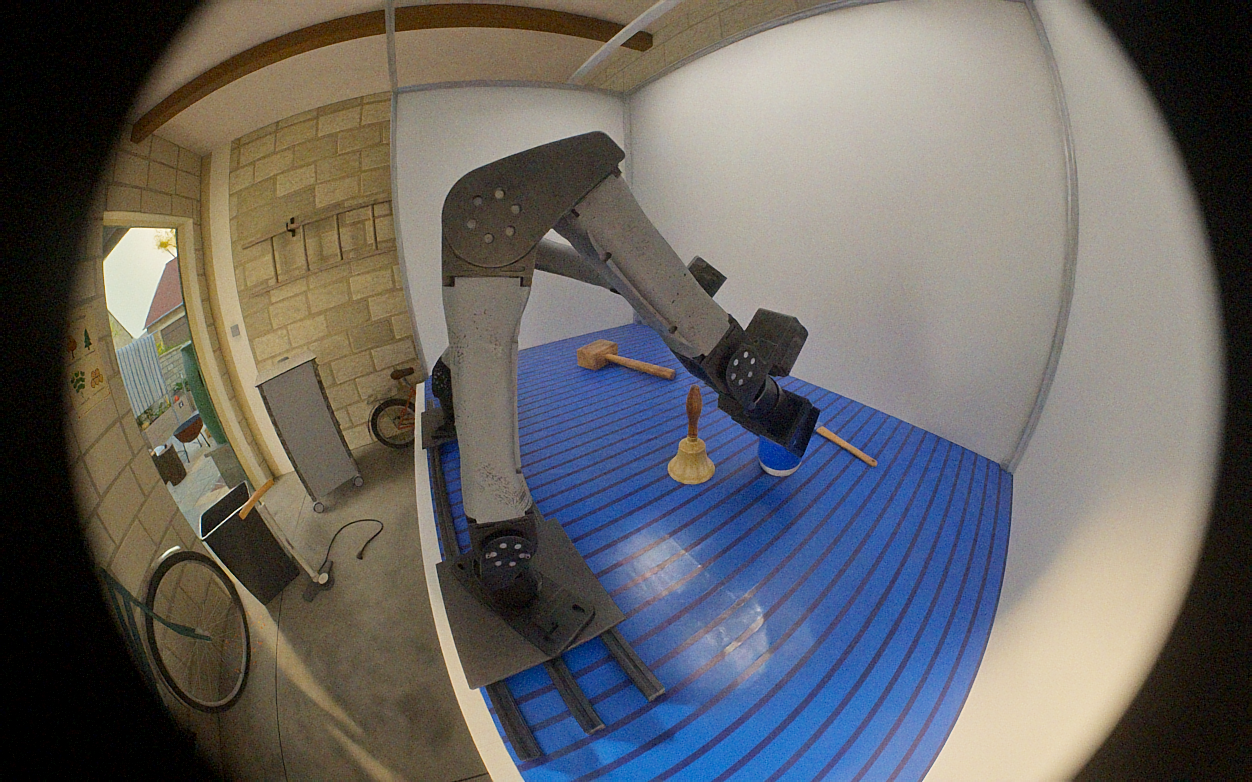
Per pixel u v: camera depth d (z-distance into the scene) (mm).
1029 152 217
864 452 556
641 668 247
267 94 511
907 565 317
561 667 245
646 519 465
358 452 1912
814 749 149
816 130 589
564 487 533
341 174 1333
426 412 730
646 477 552
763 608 315
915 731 122
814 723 176
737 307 995
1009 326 379
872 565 335
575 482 545
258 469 1311
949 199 411
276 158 933
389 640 775
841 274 685
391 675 645
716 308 288
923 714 135
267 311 1265
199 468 1247
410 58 1025
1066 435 200
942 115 338
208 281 827
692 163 946
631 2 992
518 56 1410
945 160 382
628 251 230
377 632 788
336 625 739
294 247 1287
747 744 172
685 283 264
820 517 432
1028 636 98
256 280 1142
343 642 684
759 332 377
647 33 1310
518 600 286
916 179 453
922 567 306
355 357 1814
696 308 277
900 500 427
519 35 1168
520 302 202
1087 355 170
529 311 1192
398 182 758
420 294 935
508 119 879
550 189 173
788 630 282
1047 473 230
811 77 525
